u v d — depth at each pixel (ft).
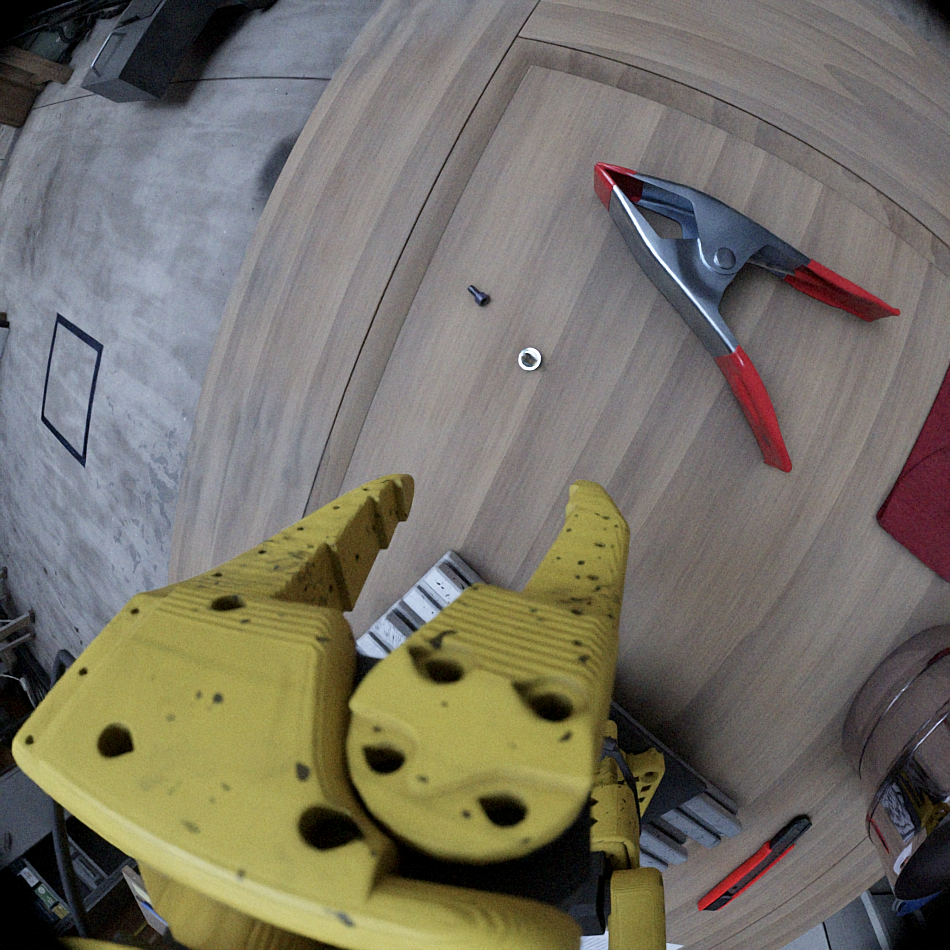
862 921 2.471
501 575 0.857
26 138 4.398
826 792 0.764
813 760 0.764
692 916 0.905
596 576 0.229
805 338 0.673
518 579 0.851
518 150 0.731
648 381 0.750
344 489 0.903
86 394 4.281
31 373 4.649
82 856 3.790
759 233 0.573
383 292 0.794
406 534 0.887
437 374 0.827
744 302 0.690
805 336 0.672
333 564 0.270
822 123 0.557
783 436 0.708
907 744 0.483
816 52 0.518
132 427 4.108
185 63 3.383
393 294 0.799
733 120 0.618
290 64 3.135
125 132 3.700
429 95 0.714
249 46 3.188
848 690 0.729
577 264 0.745
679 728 0.825
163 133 3.559
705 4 0.553
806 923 0.790
